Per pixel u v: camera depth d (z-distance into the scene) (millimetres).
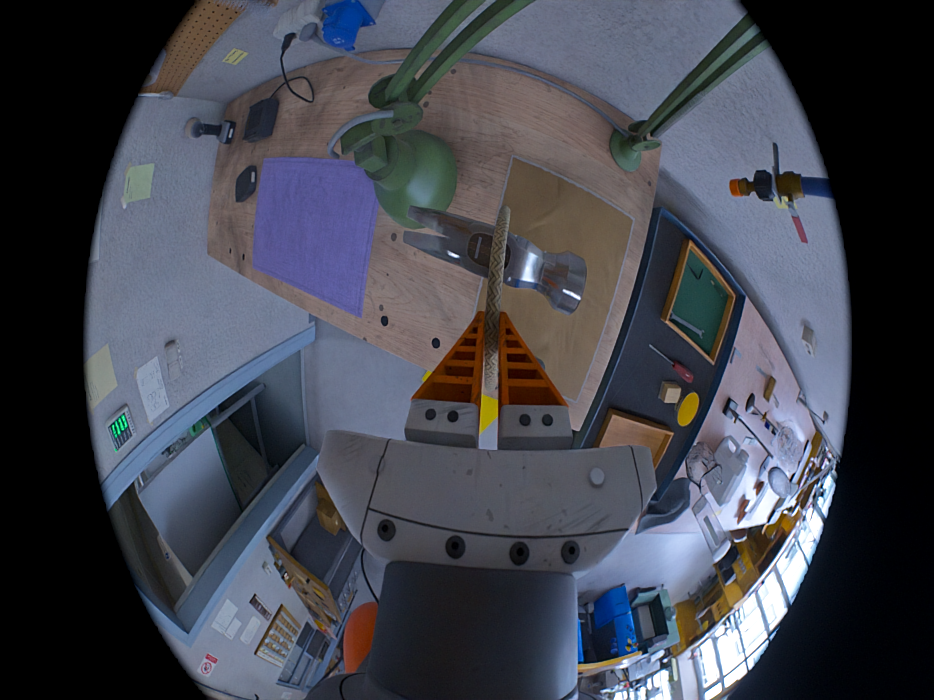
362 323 506
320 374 1713
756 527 1267
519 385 101
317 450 1978
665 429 507
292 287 518
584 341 435
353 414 1745
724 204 286
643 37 131
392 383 1600
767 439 482
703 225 441
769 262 247
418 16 239
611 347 429
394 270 464
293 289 519
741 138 121
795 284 166
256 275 535
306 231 471
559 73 302
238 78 278
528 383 101
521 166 375
